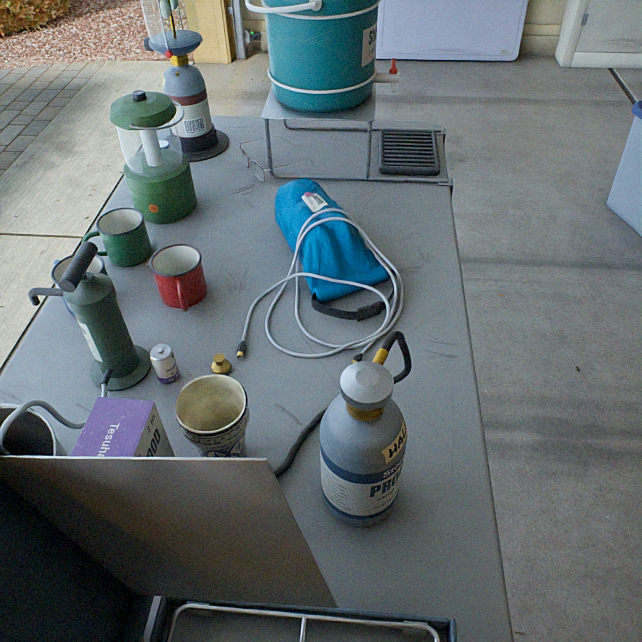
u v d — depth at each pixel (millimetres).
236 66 3648
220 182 1273
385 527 699
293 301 991
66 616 471
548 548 1411
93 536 458
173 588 529
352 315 942
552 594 1333
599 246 2265
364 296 997
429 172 1266
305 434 786
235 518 398
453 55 3613
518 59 3656
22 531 429
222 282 1030
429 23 3514
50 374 882
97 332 786
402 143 1345
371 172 1293
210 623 573
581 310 2008
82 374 881
